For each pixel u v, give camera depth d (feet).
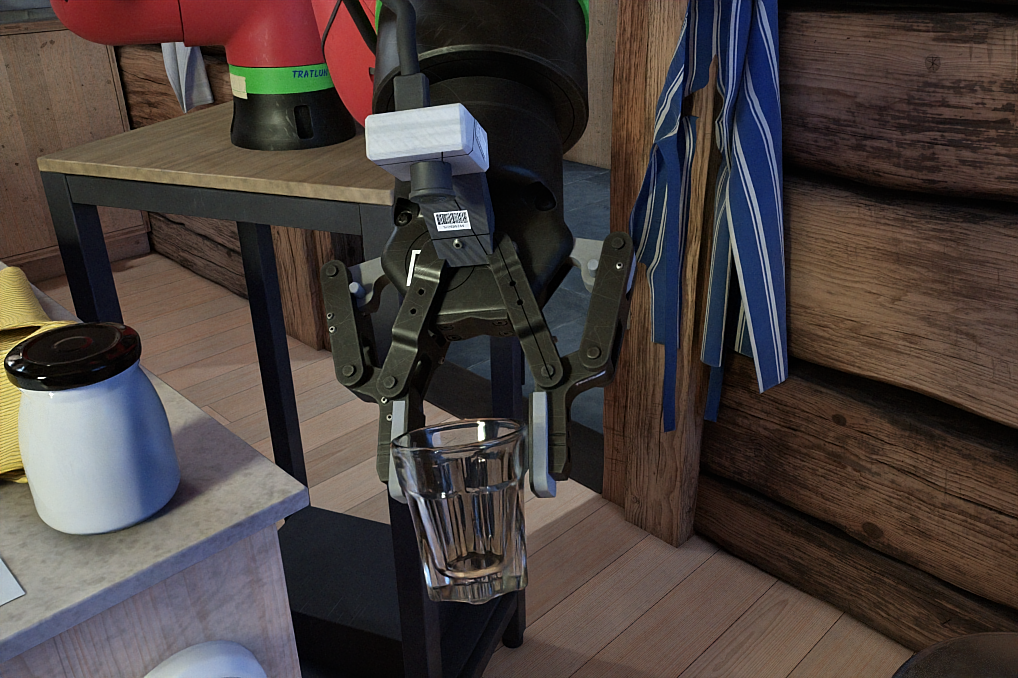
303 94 3.365
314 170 3.118
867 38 4.128
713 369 5.266
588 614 5.384
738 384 5.327
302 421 7.537
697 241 4.988
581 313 9.506
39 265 10.604
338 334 1.184
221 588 1.534
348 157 3.283
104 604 1.322
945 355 4.354
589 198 13.416
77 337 1.405
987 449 4.343
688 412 5.486
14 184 9.995
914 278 4.326
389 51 1.235
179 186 3.180
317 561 4.640
